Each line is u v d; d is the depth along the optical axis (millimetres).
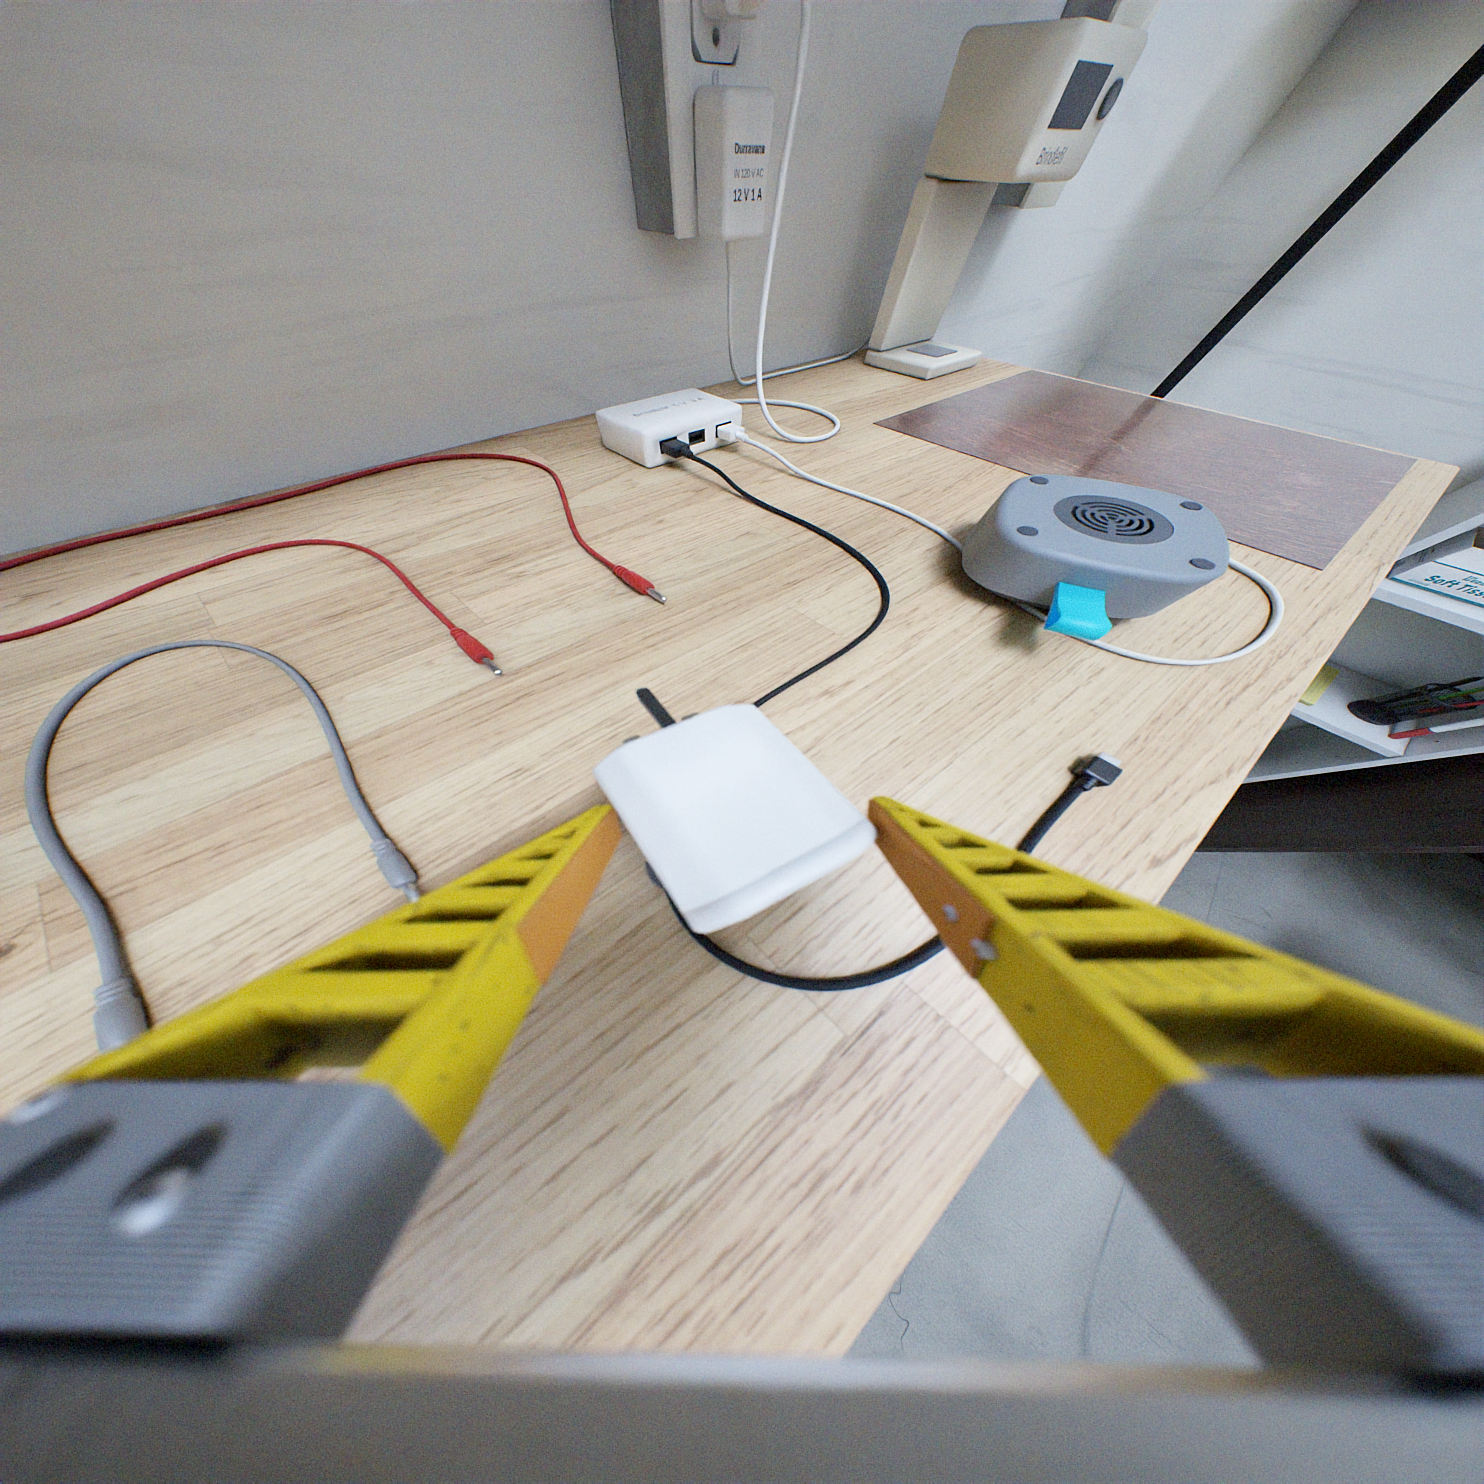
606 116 219
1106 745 157
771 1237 86
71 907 120
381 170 193
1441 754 705
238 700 164
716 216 237
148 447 219
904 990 111
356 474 264
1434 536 553
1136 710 167
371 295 222
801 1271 84
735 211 235
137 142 158
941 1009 109
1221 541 171
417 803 140
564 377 306
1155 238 607
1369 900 913
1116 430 325
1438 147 492
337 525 236
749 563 220
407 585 201
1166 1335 577
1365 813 752
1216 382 724
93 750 150
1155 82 396
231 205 179
